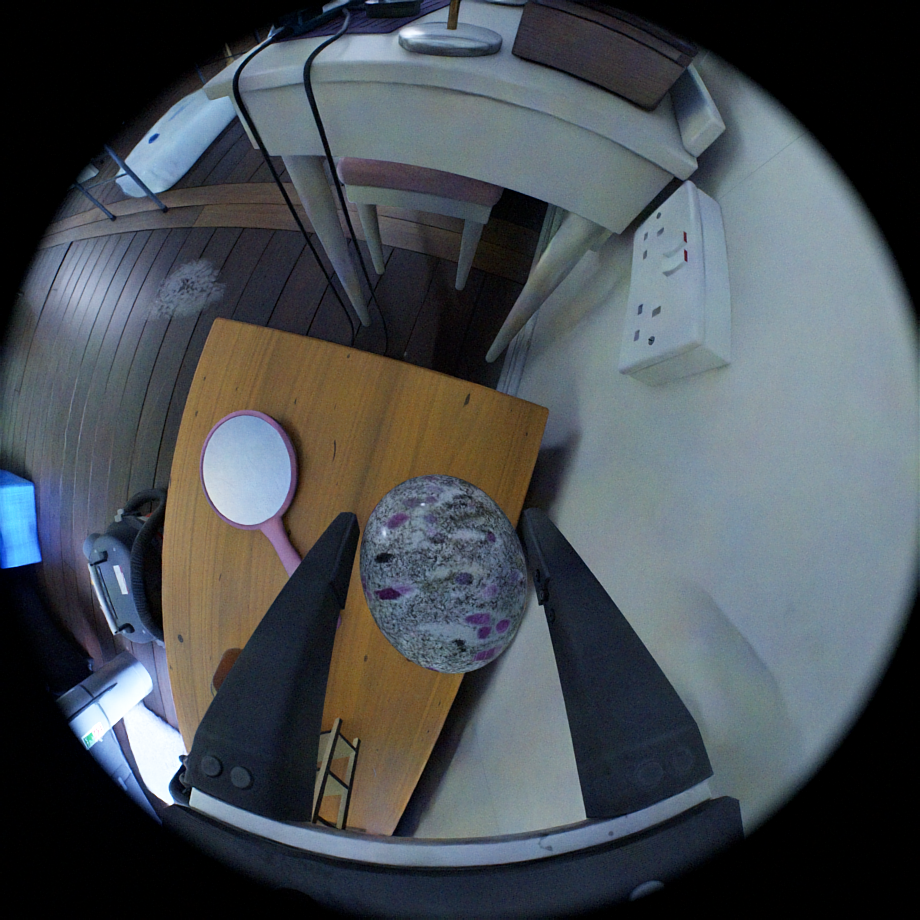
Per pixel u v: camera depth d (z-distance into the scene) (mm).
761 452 118
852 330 64
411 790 304
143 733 663
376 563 89
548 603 78
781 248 102
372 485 302
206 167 756
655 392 225
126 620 464
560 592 72
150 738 671
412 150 230
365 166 411
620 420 269
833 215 58
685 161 143
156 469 772
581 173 212
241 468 277
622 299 311
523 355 725
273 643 56
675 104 136
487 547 90
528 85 128
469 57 122
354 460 300
